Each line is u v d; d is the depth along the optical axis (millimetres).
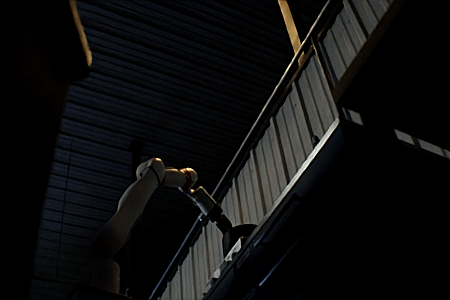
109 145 6258
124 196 1669
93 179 6684
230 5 5063
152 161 1861
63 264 8115
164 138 6316
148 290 9104
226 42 5391
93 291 1149
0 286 369
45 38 535
